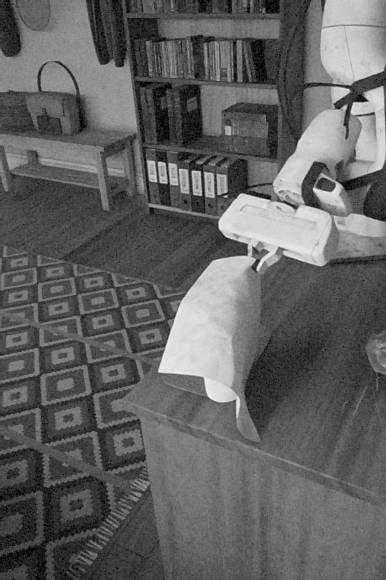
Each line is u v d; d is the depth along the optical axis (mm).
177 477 897
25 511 1551
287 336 972
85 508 1553
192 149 3021
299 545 828
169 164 3146
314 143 847
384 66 827
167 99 2972
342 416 796
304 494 766
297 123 2911
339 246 1244
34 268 2833
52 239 3145
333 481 702
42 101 3430
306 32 2748
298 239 788
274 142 2922
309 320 1013
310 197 814
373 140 1192
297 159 840
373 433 765
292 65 2673
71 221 3365
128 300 2528
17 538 1477
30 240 3143
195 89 3070
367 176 855
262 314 1036
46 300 2551
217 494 866
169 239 3095
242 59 2679
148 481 1633
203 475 860
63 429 1825
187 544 986
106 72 3424
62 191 3834
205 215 3189
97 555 1430
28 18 3509
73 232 3221
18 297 2583
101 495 1590
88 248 3028
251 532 872
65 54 3507
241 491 832
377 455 731
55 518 1528
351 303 1059
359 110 1178
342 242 1262
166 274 2740
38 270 2813
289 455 736
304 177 816
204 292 788
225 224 865
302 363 905
